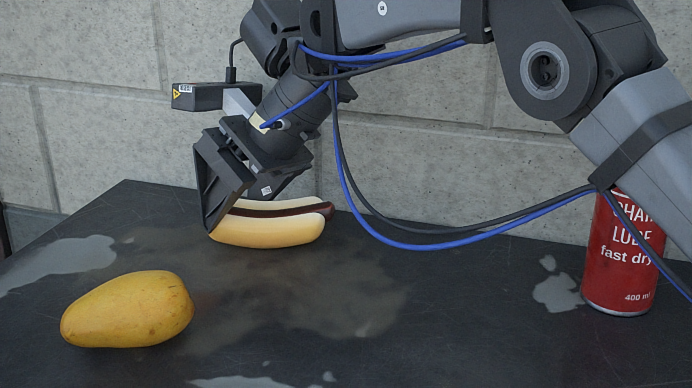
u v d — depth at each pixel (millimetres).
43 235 813
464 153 799
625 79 451
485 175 803
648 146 417
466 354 619
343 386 581
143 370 599
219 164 706
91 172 979
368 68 510
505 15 459
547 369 602
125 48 881
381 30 569
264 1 706
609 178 442
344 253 777
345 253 777
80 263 757
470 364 607
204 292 707
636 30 454
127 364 607
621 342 636
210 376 592
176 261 761
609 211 639
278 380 588
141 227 831
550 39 437
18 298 697
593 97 441
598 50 429
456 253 777
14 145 1002
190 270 744
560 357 616
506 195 805
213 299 695
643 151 420
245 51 830
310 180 876
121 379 589
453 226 842
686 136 425
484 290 711
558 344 633
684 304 690
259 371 598
